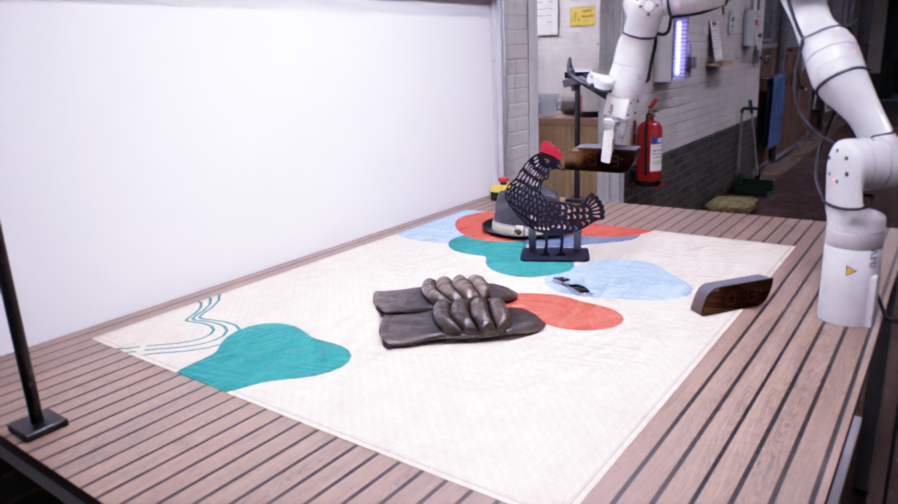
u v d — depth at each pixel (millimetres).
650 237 1870
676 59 4441
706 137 5474
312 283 1600
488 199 2460
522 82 3010
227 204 1617
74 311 1357
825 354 1125
